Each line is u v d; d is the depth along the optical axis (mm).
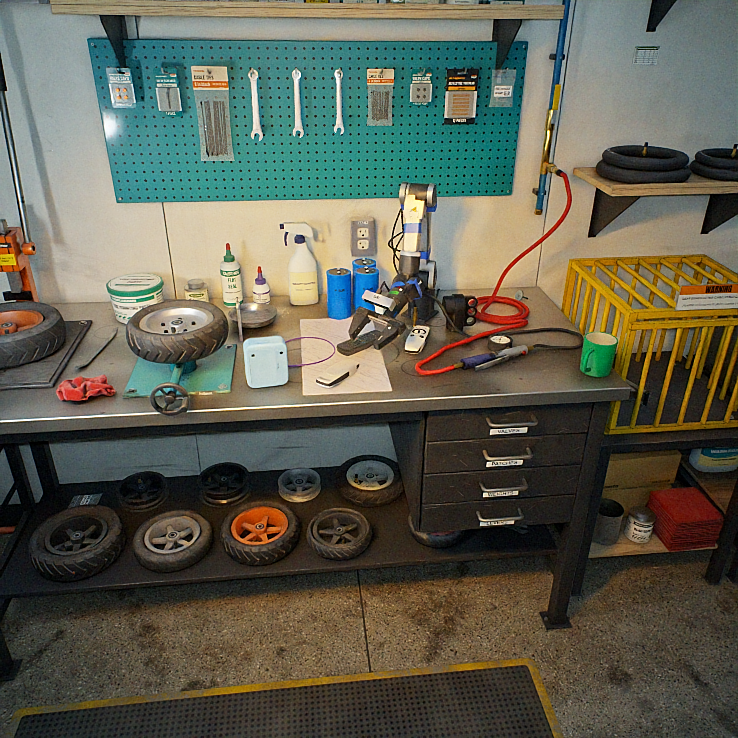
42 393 1643
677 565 2379
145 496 2318
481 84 1955
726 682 1973
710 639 2105
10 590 1985
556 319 2060
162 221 2057
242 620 2148
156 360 1608
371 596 2239
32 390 1655
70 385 1638
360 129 1975
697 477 2557
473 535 2204
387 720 1842
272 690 1919
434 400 1644
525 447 1787
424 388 1681
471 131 2015
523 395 1667
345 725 1829
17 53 1803
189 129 1922
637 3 1921
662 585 2297
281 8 1613
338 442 2525
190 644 2067
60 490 2390
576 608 2204
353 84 1915
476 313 1960
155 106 1883
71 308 2099
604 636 2108
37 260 2070
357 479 2385
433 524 1880
